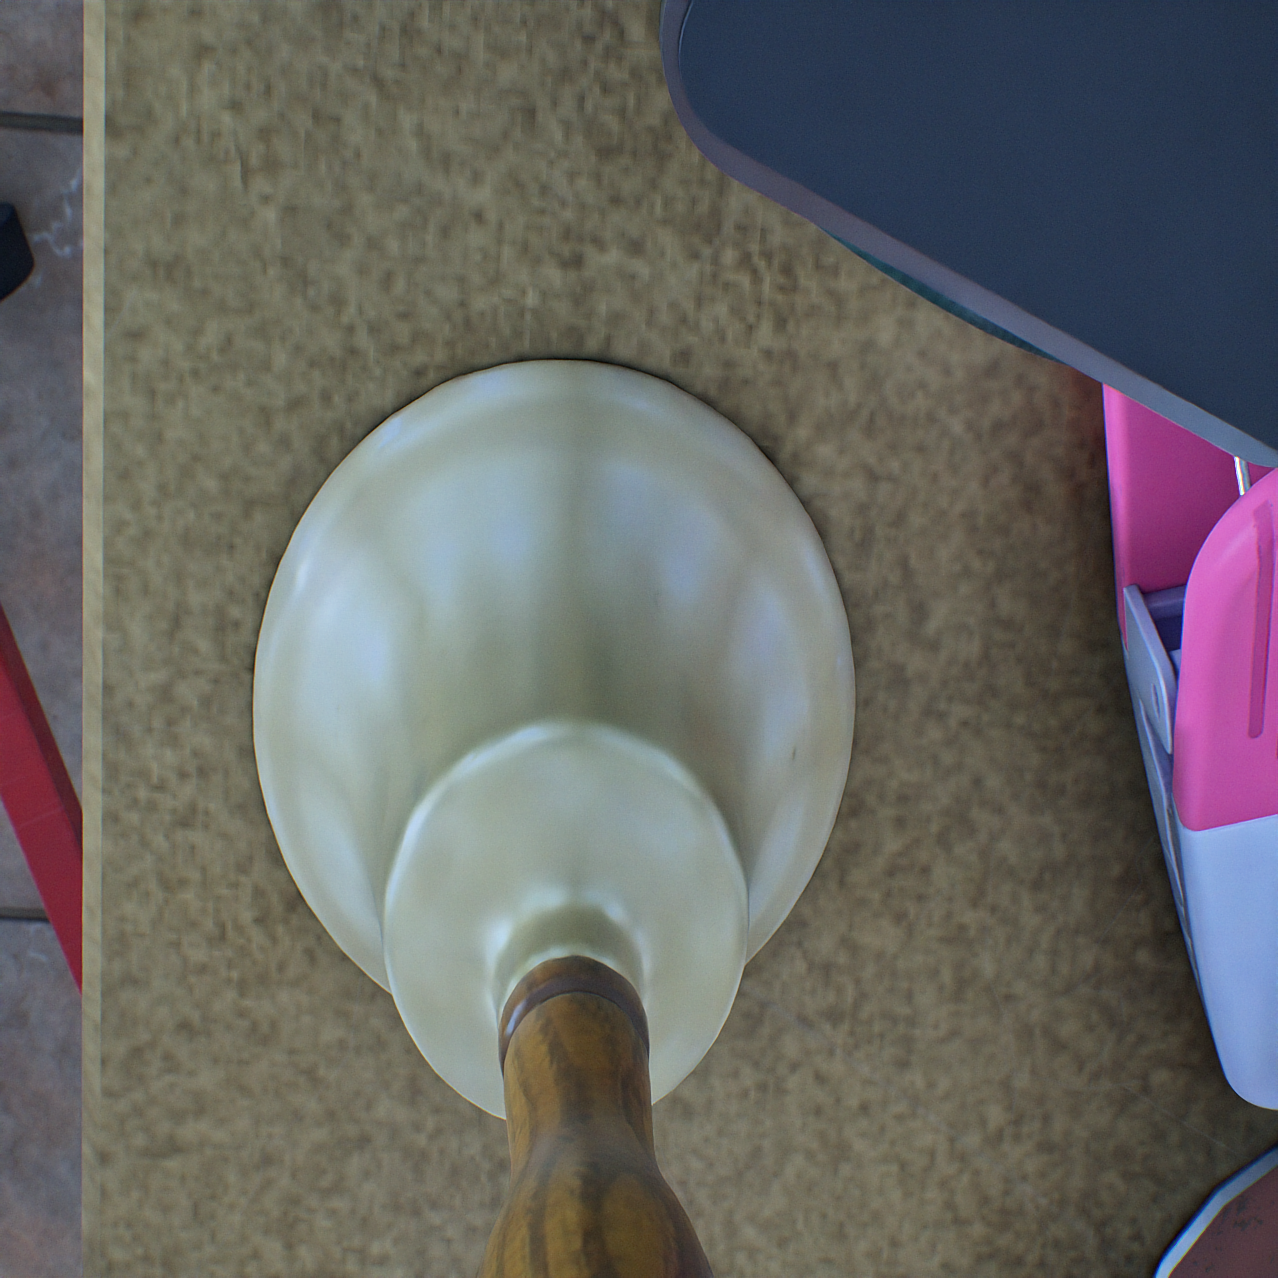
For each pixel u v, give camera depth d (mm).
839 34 206
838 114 208
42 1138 1393
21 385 1261
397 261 340
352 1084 379
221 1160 381
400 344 344
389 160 336
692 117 208
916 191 210
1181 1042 384
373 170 336
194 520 350
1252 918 346
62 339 1255
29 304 1249
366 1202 385
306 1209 385
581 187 338
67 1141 1394
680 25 206
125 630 354
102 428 345
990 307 215
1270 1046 366
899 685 363
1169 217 212
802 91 207
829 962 376
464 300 342
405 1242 388
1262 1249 377
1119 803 371
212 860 366
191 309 341
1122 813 371
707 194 340
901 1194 390
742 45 206
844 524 355
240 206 337
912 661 362
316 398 346
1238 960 352
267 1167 382
